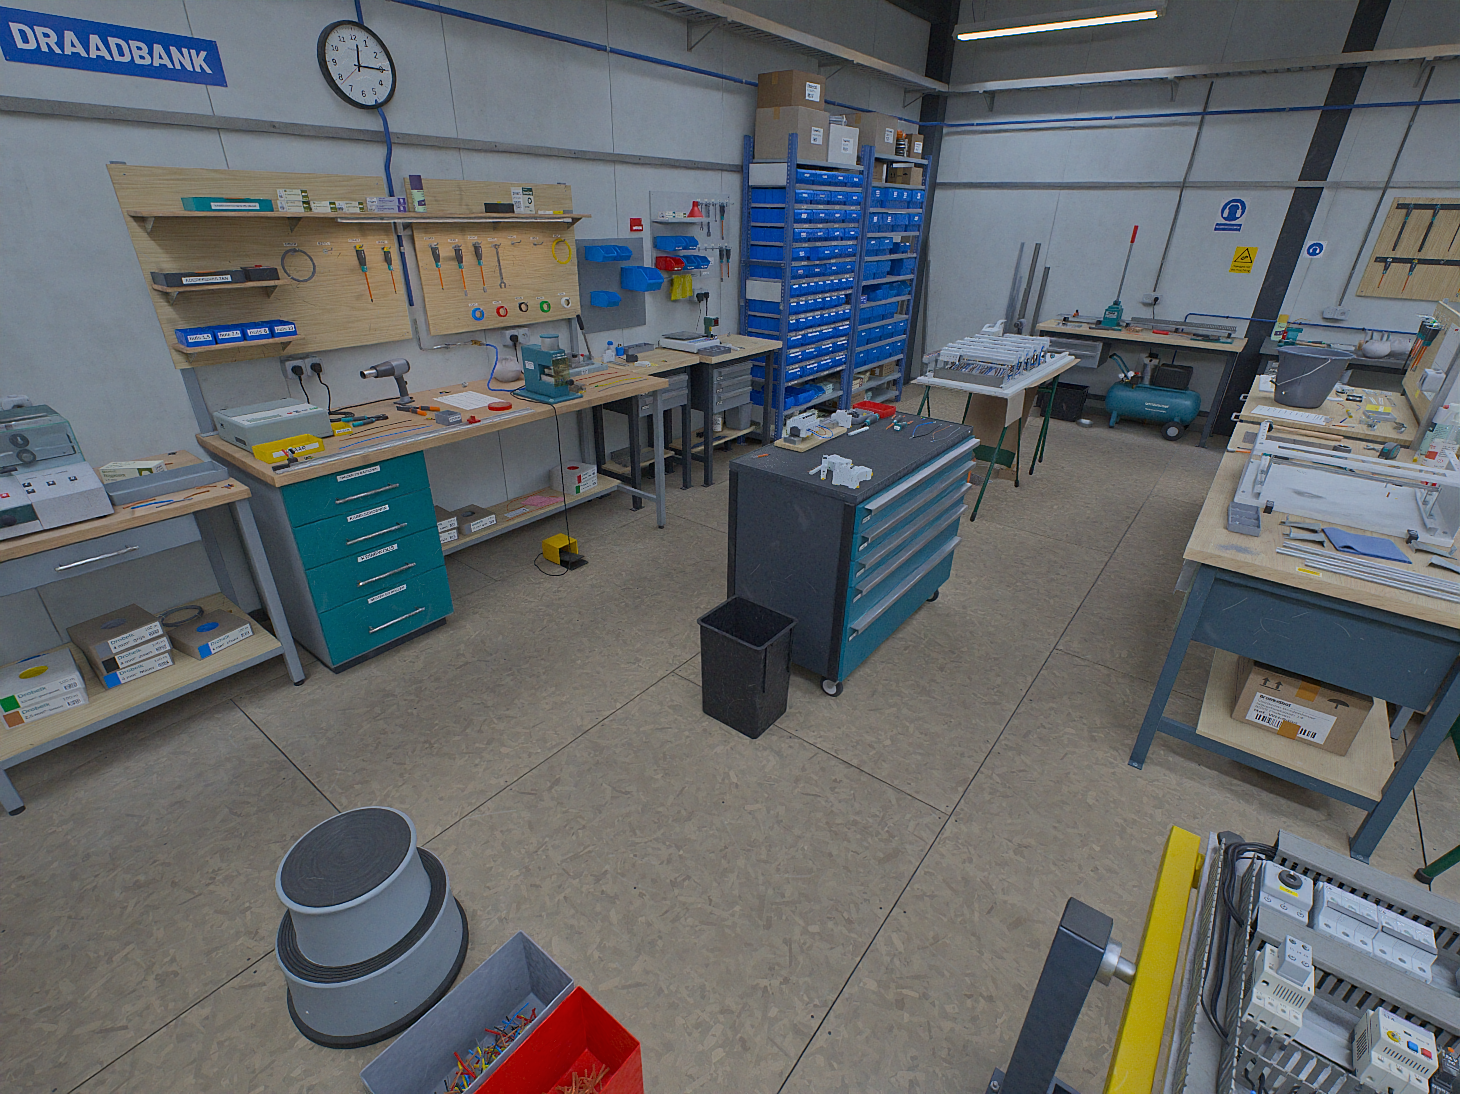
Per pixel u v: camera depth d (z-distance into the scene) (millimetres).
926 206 6851
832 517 2390
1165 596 3542
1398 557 2037
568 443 4304
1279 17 5075
